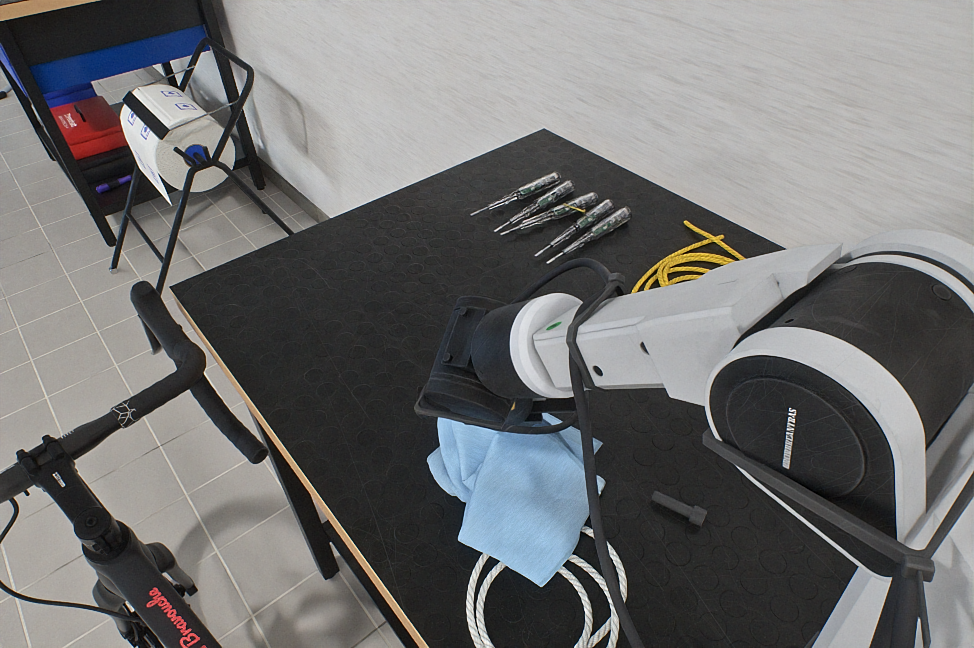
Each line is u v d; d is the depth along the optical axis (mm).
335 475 679
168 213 2707
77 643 1429
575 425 720
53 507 1684
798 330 191
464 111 1473
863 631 241
